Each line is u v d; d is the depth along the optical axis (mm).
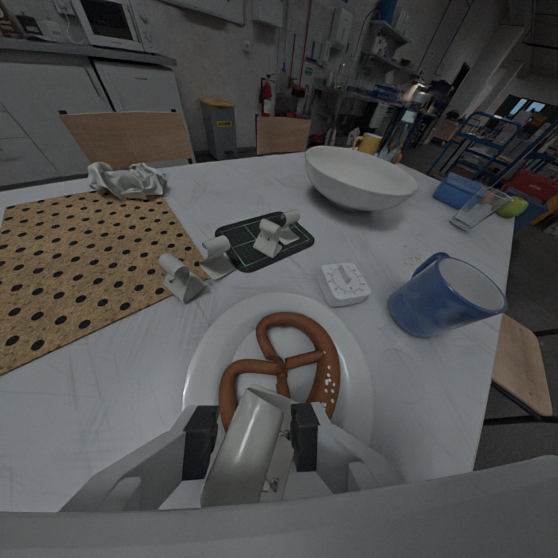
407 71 3614
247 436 56
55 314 182
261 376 174
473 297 204
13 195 295
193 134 2116
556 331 577
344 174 494
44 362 157
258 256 284
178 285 207
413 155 4538
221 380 157
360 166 489
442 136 6448
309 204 427
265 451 55
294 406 75
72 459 123
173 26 1453
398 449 156
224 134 2064
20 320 173
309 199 443
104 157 597
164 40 1478
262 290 247
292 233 334
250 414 60
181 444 56
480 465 690
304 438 63
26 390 142
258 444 55
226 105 1864
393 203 332
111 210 302
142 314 200
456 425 174
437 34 3459
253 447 54
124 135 606
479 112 1583
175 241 278
